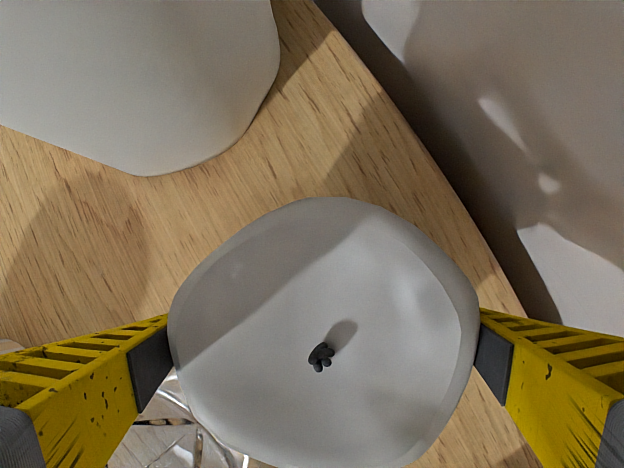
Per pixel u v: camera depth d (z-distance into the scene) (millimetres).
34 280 179
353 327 89
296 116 163
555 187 112
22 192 183
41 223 180
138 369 75
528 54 85
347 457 84
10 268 182
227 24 106
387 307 87
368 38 197
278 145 163
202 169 167
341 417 88
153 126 120
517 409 66
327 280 90
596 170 85
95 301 172
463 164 185
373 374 88
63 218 177
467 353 82
